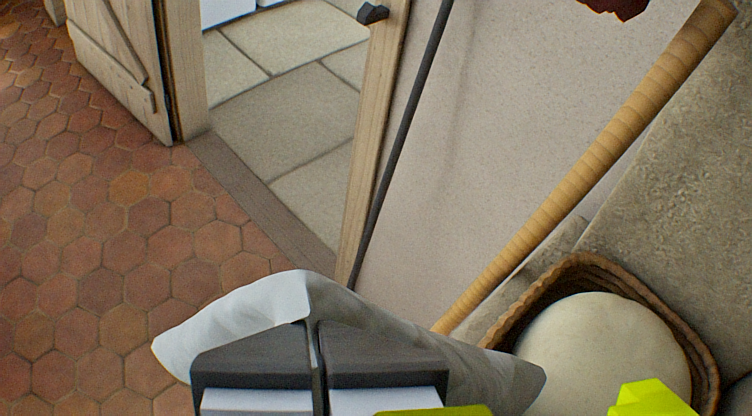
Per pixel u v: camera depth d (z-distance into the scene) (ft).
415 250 3.496
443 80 2.528
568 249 2.060
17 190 5.222
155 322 4.615
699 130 1.325
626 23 1.668
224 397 0.321
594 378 1.390
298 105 6.769
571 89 2.014
